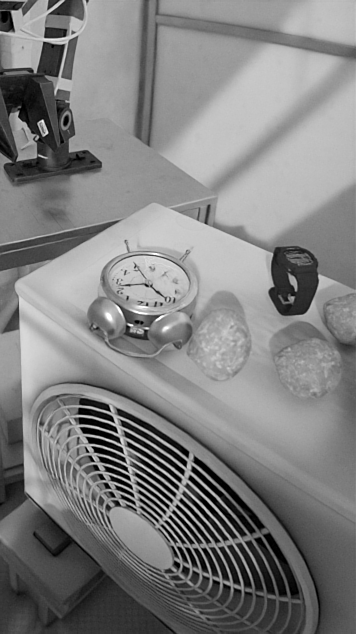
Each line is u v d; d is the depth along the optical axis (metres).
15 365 1.211
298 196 1.525
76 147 1.072
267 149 1.575
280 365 0.401
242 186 1.694
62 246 0.786
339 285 0.530
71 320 0.525
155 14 1.761
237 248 0.622
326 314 0.456
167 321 0.447
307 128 1.439
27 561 0.710
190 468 0.424
